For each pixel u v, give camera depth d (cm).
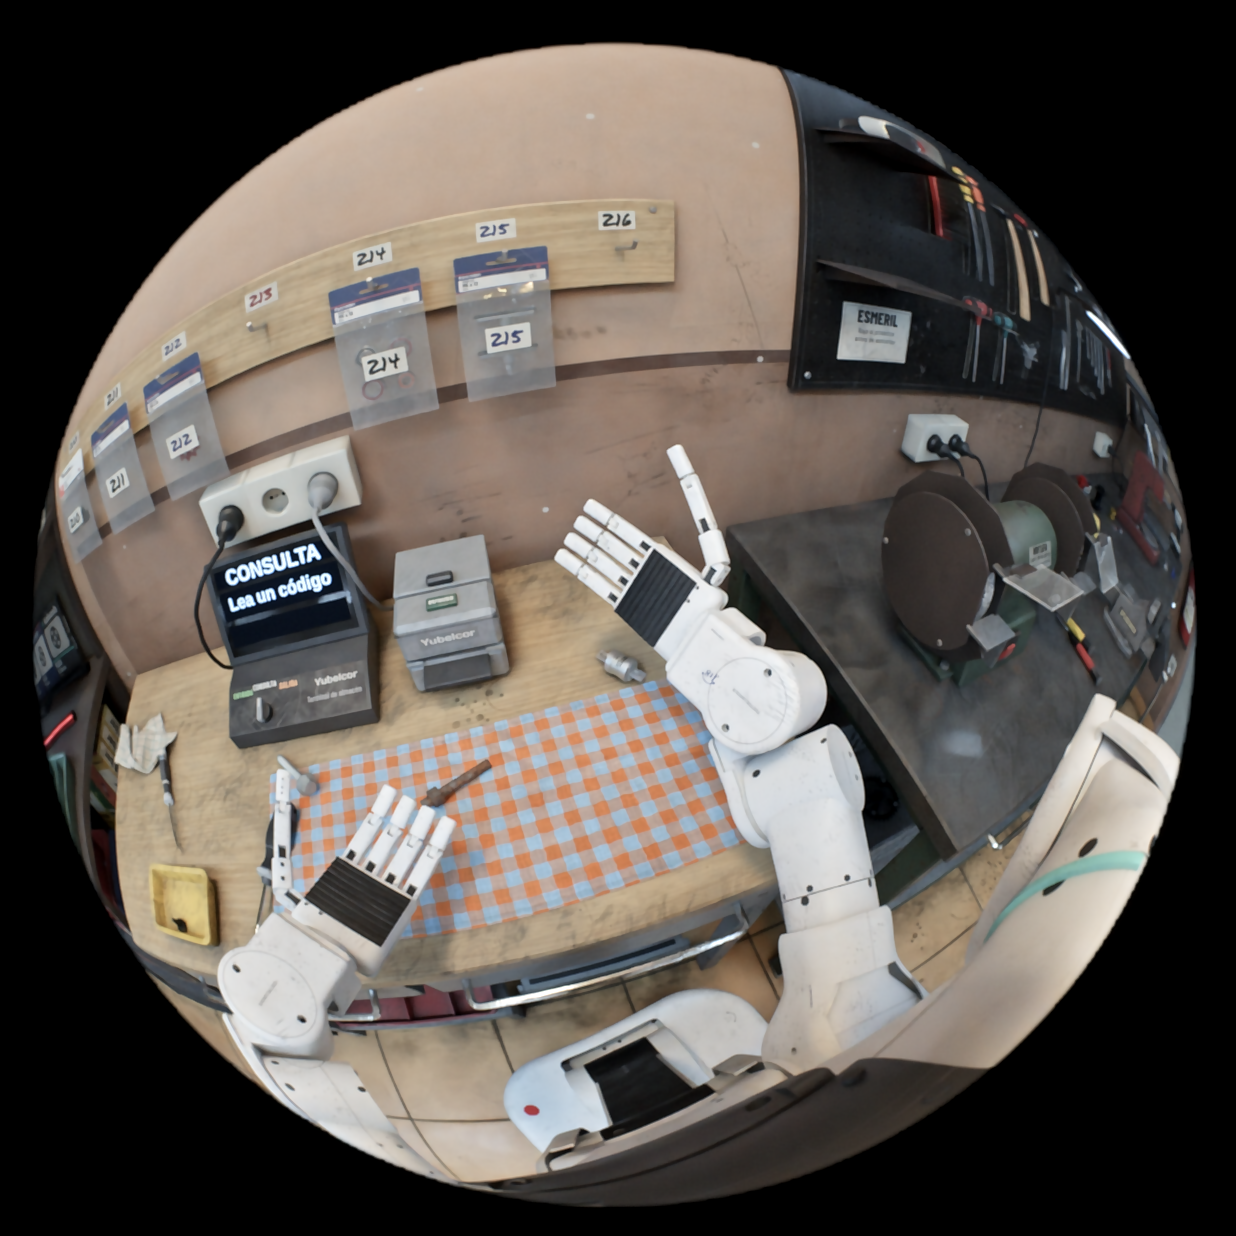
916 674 66.5
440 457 67.9
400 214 43.5
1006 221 50.7
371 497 68.0
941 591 54.9
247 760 57.9
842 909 33.0
